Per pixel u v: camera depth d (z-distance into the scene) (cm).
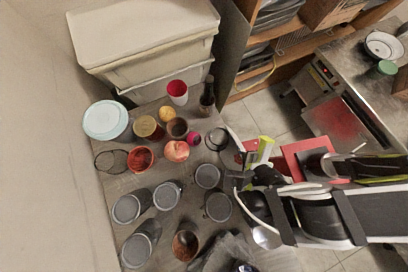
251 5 56.7
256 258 43.4
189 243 43.1
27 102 45.4
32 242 32.3
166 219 46.1
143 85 82.7
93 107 40.5
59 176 45.0
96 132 38.6
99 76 102.7
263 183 27.6
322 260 120.8
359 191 16.0
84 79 85.4
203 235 44.9
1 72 41.8
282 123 155.3
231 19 68.3
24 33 56.5
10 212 31.0
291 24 79.8
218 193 37.9
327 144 56.1
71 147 54.4
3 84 40.9
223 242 41.2
